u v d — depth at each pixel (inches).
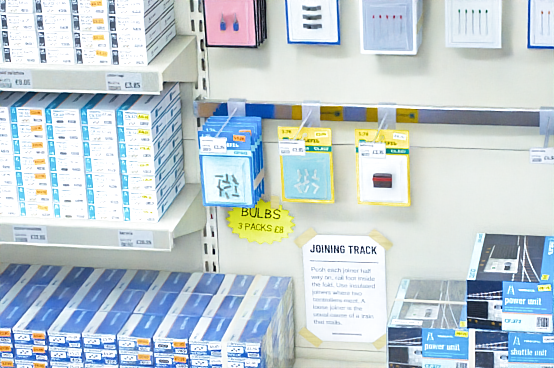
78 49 103.80
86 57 103.89
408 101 108.82
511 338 104.14
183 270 116.91
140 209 107.00
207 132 106.12
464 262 112.25
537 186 109.16
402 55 107.74
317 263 114.30
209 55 110.50
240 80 110.70
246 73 110.43
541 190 109.21
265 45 109.42
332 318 115.64
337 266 114.07
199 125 113.34
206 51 110.27
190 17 109.61
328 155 106.68
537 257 106.25
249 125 107.49
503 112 105.59
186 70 107.82
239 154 106.36
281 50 109.32
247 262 115.64
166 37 107.38
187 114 112.41
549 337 103.58
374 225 112.61
